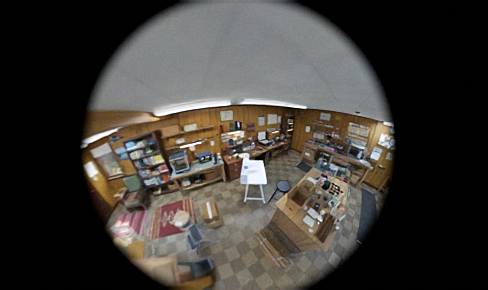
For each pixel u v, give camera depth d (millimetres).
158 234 971
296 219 754
